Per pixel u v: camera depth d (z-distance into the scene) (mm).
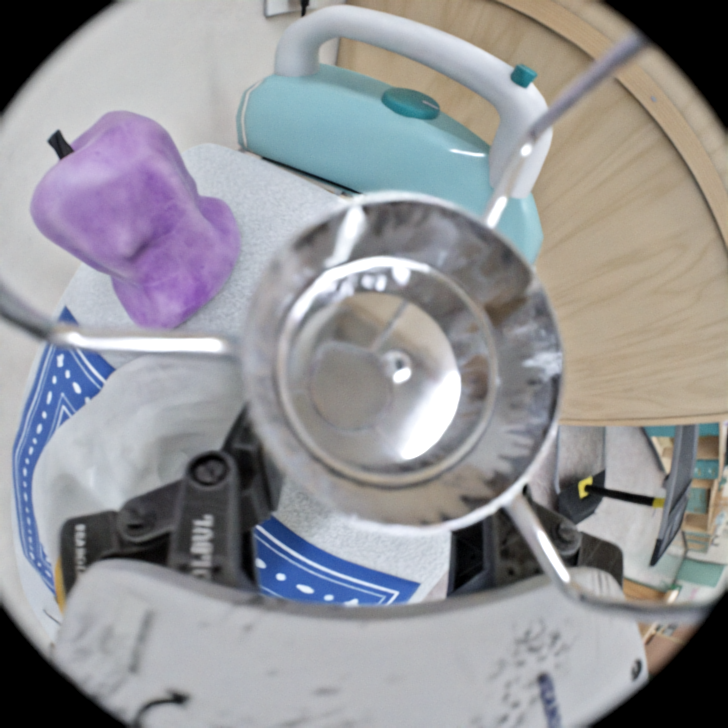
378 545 136
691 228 116
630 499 679
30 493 85
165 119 143
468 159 131
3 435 93
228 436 65
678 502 412
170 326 126
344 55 225
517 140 99
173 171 69
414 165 145
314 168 172
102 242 63
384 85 129
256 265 152
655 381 358
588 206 249
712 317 147
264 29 116
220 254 122
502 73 67
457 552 57
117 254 72
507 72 66
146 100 105
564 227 312
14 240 65
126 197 58
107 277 134
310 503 135
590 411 658
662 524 367
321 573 127
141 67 66
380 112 124
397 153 141
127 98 85
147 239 81
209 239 111
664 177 109
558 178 250
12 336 98
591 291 366
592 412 653
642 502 601
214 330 142
